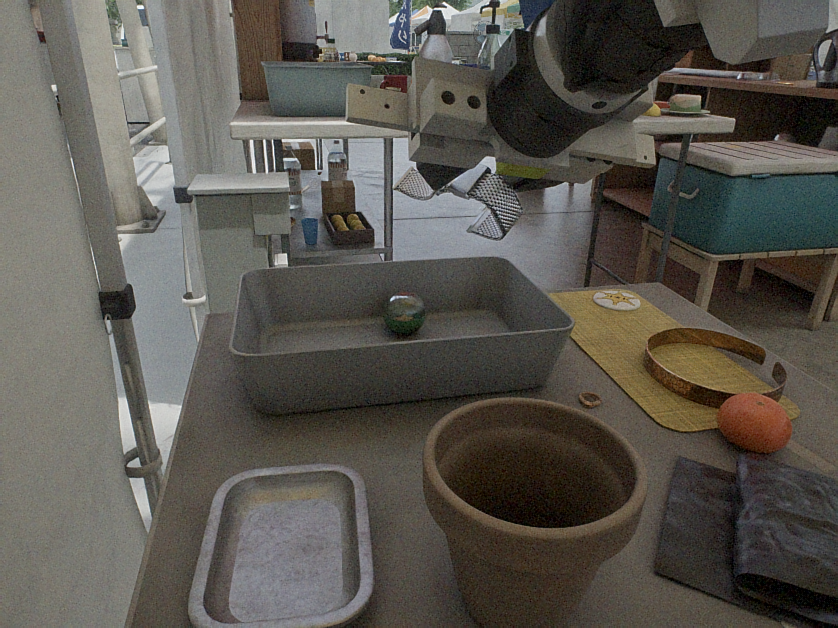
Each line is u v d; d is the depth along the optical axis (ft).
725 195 6.528
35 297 2.185
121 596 2.893
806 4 0.655
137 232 10.827
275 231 3.657
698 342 2.092
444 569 1.184
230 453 1.505
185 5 6.767
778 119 10.122
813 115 9.857
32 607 2.063
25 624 2.015
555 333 1.679
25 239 2.136
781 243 6.903
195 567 1.178
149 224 11.106
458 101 0.969
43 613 2.131
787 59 9.816
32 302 2.165
